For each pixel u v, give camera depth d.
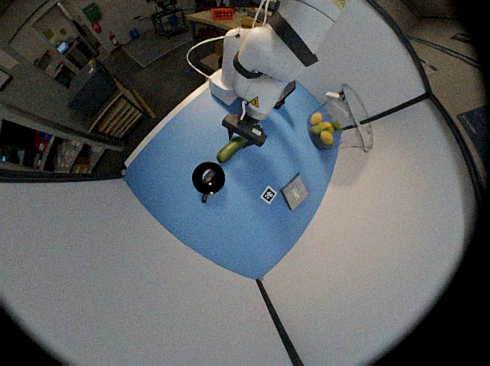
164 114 1.266
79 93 0.376
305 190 0.344
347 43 0.155
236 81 0.200
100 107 0.620
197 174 0.342
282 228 0.317
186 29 1.971
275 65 0.126
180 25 1.780
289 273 0.178
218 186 0.322
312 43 0.072
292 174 0.381
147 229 0.237
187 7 2.135
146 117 1.245
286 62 0.113
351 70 0.219
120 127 0.972
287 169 0.386
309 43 0.073
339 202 0.250
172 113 0.427
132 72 1.477
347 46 0.164
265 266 0.259
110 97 0.648
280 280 0.172
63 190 0.082
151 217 0.300
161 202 0.330
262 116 0.239
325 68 0.334
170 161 0.373
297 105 0.476
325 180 0.376
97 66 0.460
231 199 0.349
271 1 1.262
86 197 0.136
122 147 1.069
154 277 0.104
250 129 0.249
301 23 0.057
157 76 1.441
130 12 1.192
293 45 0.085
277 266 0.246
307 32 0.062
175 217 0.319
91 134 0.620
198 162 0.379
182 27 1.740
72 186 0.113
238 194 0.355
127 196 0.286
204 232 0.310
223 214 0.333
